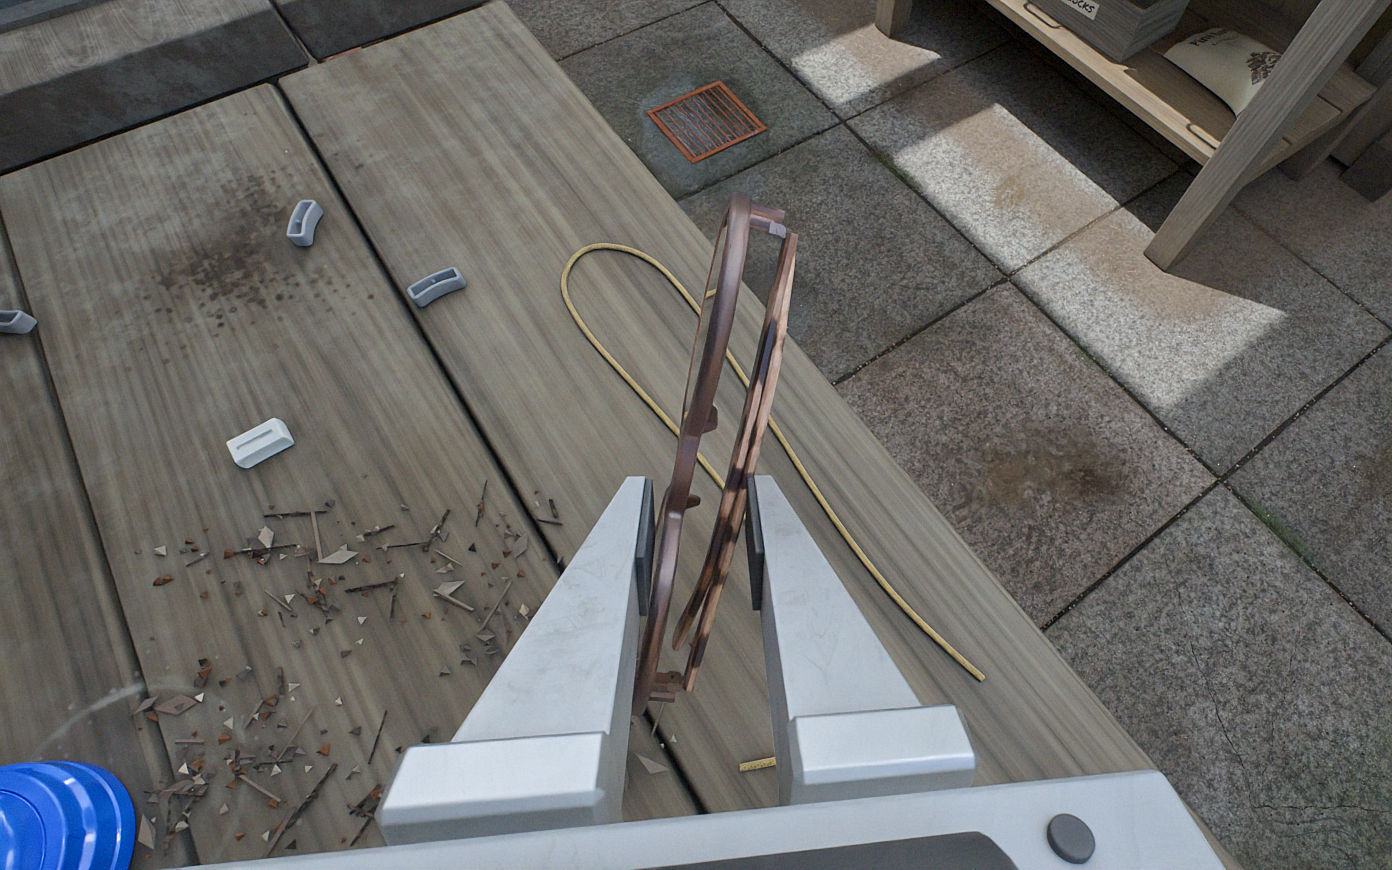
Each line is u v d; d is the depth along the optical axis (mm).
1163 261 1446
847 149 1592
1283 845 991
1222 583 1163
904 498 296
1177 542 1193
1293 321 1416
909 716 105
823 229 1481
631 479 168
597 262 348
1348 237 1527
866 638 125
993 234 1492
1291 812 1011
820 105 1656
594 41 1731
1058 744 255
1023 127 1647
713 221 1480
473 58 413
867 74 1712
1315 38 1010
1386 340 1407
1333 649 1120
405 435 301
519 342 325
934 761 99
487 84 403
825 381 322
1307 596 1157
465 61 411
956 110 1665
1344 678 1100
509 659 114
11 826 205
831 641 124
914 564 284
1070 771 251
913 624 273
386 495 289
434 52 414
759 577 153
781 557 145
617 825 84
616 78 1672
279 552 276
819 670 117
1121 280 1449
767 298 1394
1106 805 91
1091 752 254
